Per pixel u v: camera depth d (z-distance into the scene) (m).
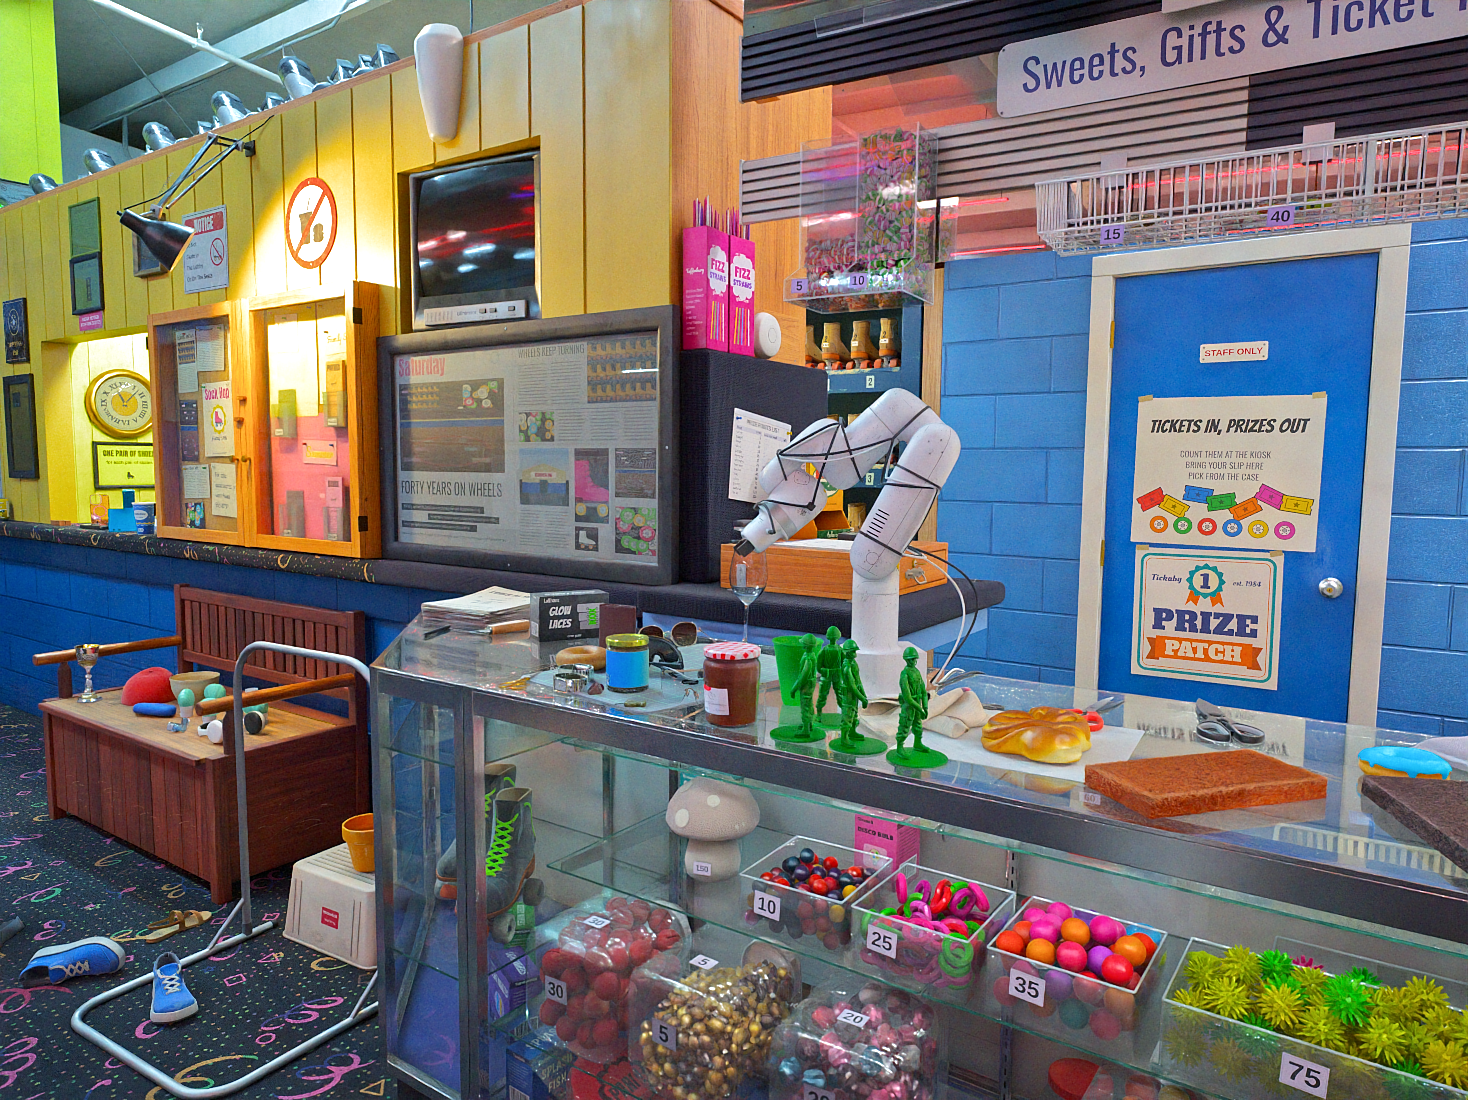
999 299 3.572
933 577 2.411
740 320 2.509
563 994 1.641
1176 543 3.284
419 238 2.906
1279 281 3.059
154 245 2.953
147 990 2.441
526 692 1.657
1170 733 1.581
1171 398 3.262
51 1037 2.239
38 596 4.903
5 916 2.828
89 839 3.406
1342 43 1.748
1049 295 3.467
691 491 2.431
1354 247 2.924
